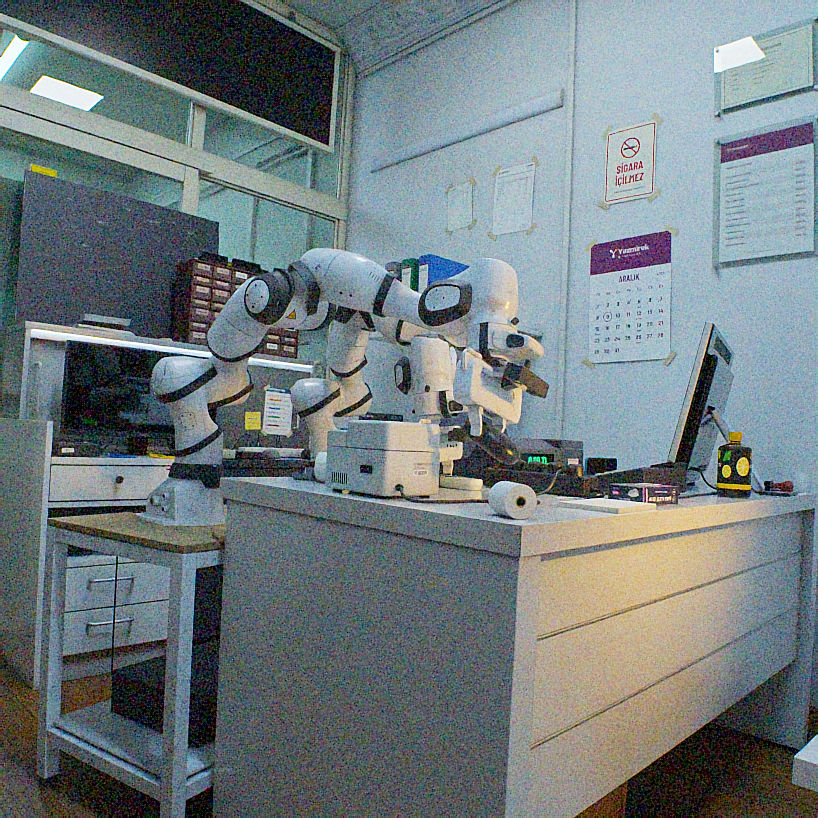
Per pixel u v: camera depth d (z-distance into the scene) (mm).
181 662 1270
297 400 1950
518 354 1145
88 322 2507
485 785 857
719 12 2323
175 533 1407
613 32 2625
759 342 2176
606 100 2633
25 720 1796
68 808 1395
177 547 1279
